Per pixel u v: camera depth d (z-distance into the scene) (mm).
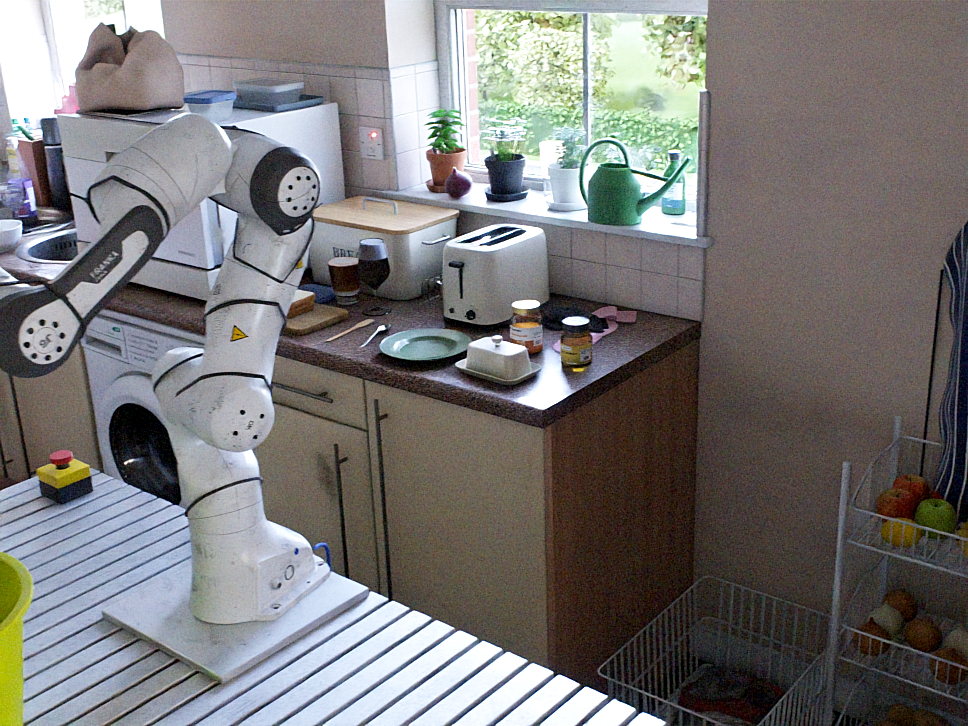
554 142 3008
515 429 2474
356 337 2819
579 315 2822
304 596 1862
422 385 2561
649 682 2874
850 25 2418
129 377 3266
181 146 1527
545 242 2925
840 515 2400
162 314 3070
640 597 2874
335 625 1811
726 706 2883
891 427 2625
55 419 3626
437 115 3224
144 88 3133
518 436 2475
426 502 2712
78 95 3237
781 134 2577
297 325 2859
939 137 2377
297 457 2954
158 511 2186
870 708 2813
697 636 3035
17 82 4371
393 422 2699
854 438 2687
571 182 3011
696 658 3056
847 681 2883
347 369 2695
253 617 1804
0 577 1546
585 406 2507
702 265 2783
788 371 2738
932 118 2374
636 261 2893
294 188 1589
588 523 2612
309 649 1760
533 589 2584
